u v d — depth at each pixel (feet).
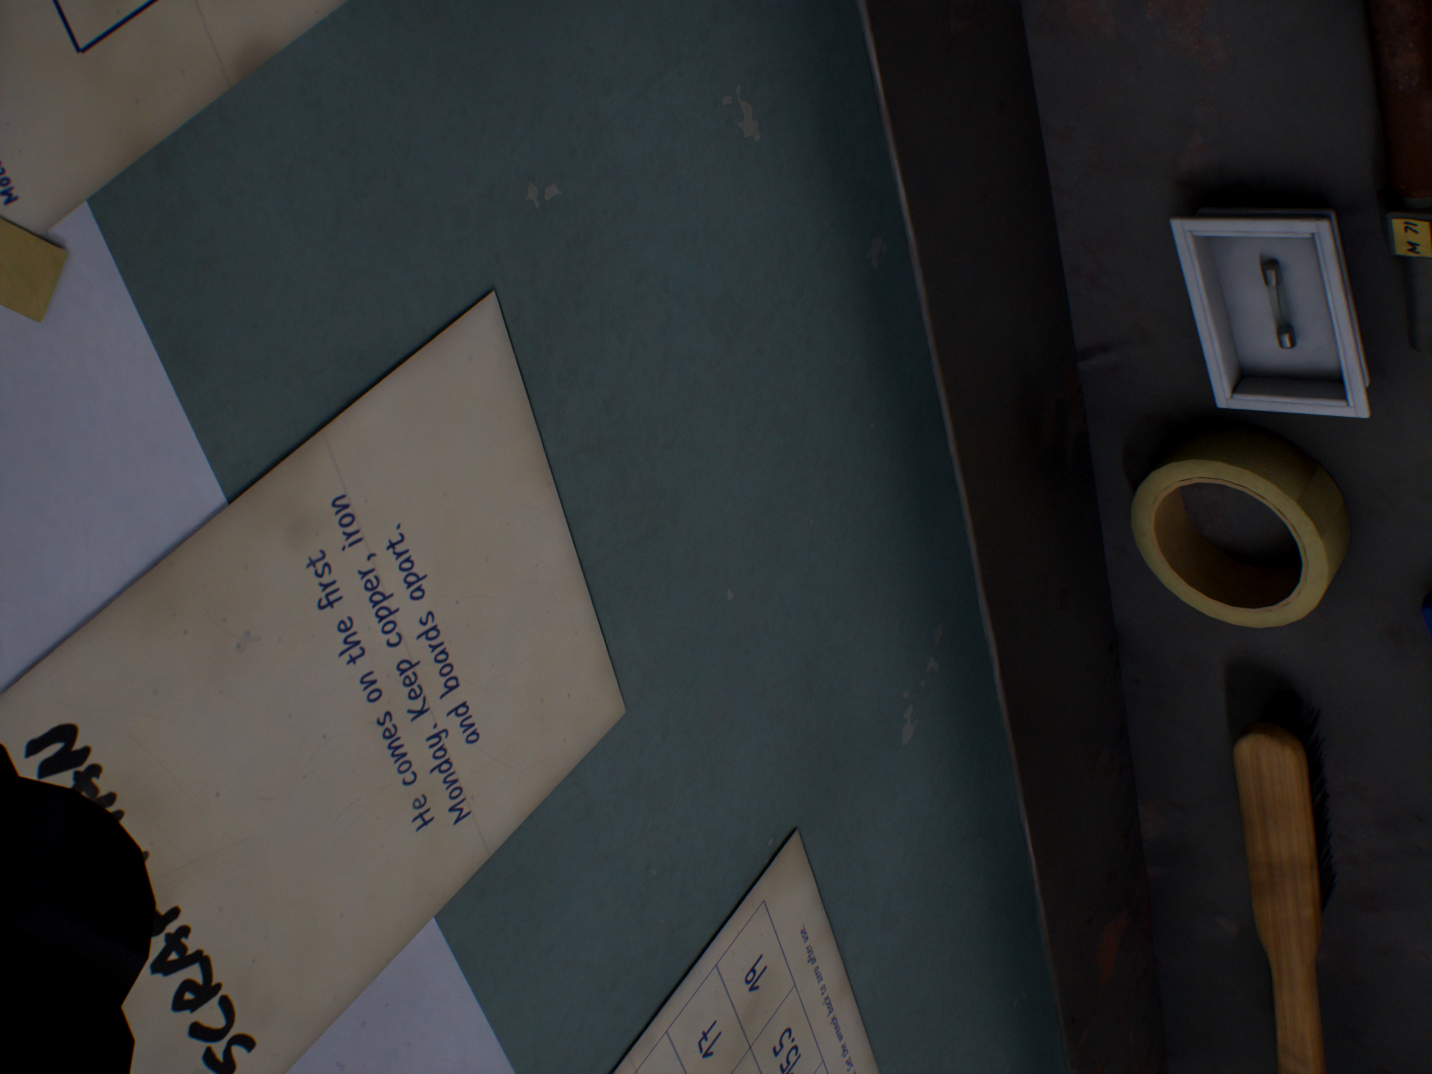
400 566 1.629
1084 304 2.305
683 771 2.048
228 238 1.410
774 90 1.927
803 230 2.021
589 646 1.865
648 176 1.795
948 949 2.683
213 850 1.518
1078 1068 2.902
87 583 1.370
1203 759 2.708
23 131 1.241
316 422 1.522
